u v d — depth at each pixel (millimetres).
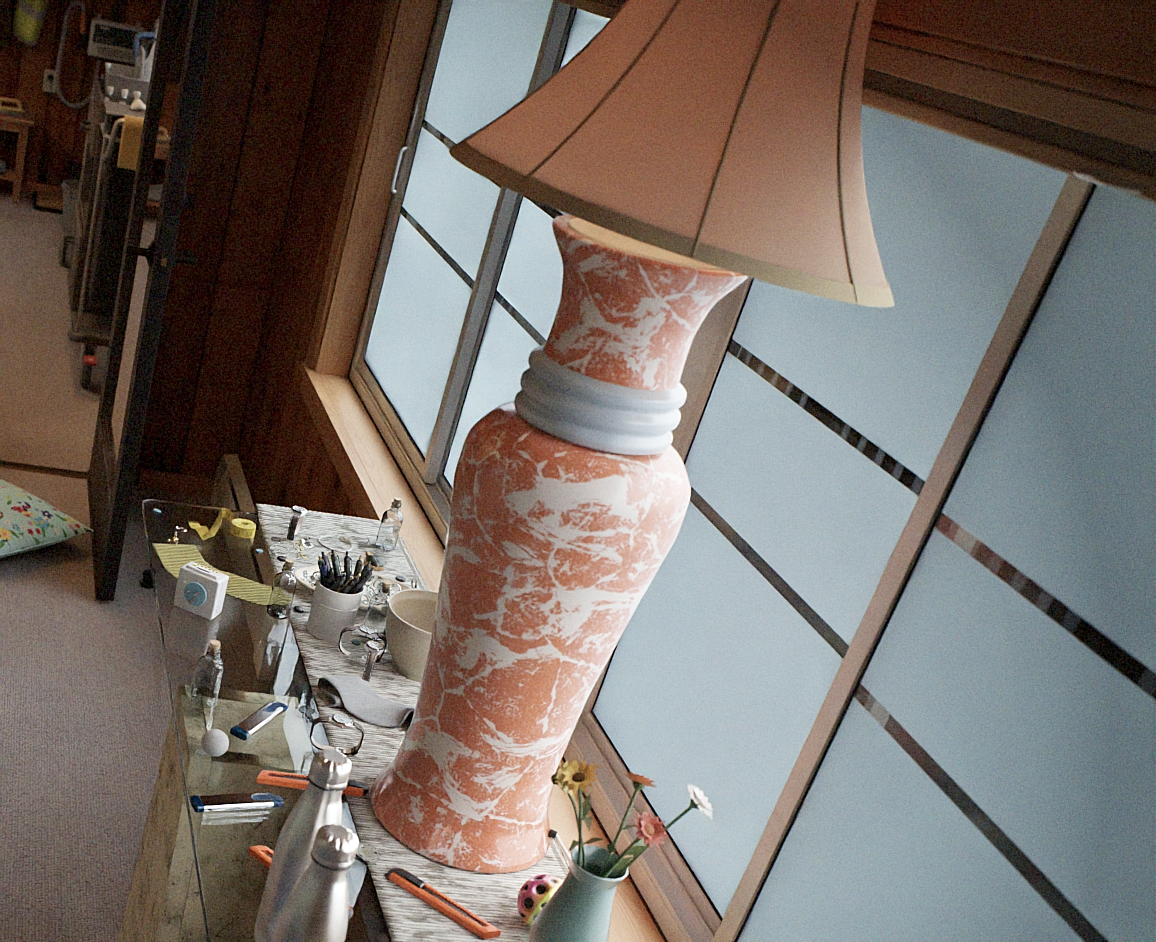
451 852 1868
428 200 3368
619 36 1468
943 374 1562
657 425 1617
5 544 4058
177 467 4826
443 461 3155
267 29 4162
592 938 1646
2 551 4042
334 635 2363
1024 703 1343
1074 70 1221
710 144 1390
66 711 3513
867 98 1553
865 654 1576
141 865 2286
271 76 4228
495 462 1653
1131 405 1257
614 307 1562
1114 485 1266
